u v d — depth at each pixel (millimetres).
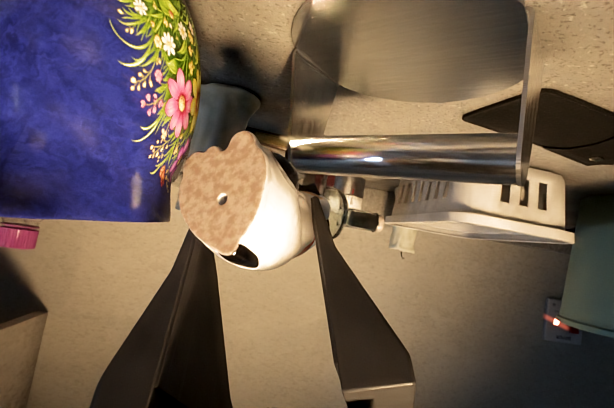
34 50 144
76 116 150
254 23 224
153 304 136
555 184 423
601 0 160
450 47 210
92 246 707
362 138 224
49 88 145
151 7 168
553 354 818
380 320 119
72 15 149
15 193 132
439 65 232
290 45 243
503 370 801
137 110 162
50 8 147
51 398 681
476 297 803
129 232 717
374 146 216
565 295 520
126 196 166
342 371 110
